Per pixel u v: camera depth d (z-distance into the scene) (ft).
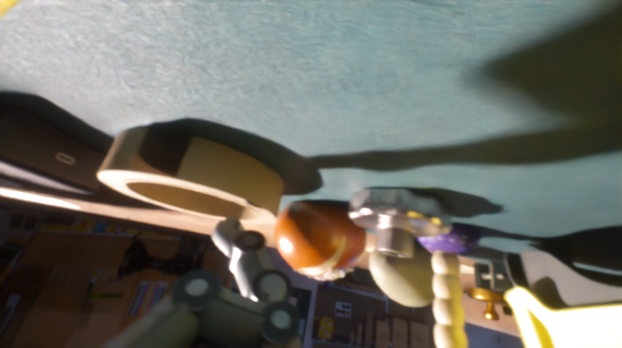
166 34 0.261
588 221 0.490
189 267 6.879
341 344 11.045
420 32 0.210
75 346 8.629
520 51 0.214
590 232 0.535
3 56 0.352
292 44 0.240
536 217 0.514
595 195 0.401
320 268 0.684
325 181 0.539
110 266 9.301
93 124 0.491
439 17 0.198
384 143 0.363
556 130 0.289
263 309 0.290
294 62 0.258
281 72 0.274
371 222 0.550
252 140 0.427
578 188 0.391
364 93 0.279
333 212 0.682
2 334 8.226
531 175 0.378
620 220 0.463
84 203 1.526
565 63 0.219
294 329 0.281
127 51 0.295
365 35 0.219
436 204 0.488
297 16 0.215
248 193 0.471
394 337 11.632
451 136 0.324
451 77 0.244
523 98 0.255
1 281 8.439
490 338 13.331
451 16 0.197
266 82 0.292
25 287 8.628
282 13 0.216
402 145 0.360
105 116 0.451
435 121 0.303
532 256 0.545
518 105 0.264
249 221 0.674
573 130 0.285
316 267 0.679
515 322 1.921
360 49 0.232
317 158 0.444
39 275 8.807
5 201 6.120
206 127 0.417
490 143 0.325
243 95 0.322
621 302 0.378
